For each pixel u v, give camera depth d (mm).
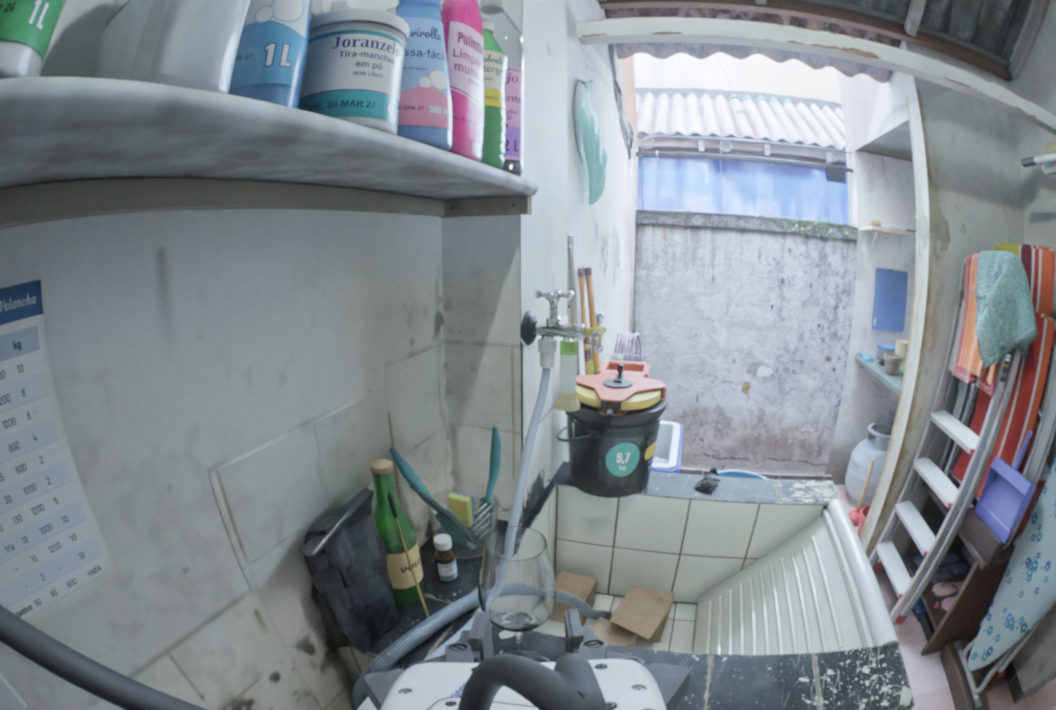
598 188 1289
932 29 951
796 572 730
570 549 1016
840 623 520
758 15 1371
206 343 355
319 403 515
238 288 389
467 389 812
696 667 460
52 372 193
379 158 356
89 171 185
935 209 1248
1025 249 877
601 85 1488
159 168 244
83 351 224
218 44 176
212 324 361
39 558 144
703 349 2553
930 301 1328
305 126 255
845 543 667
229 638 337
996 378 926
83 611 174
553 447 991
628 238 2274
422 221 707
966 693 578
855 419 2324
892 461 1517
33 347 172
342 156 331
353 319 571
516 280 745
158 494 292
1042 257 781
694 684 431
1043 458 692
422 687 129
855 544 643
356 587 475
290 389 468
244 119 207
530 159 743
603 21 1104
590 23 1117
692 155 2391
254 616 380
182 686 251
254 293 410
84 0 125
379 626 506
